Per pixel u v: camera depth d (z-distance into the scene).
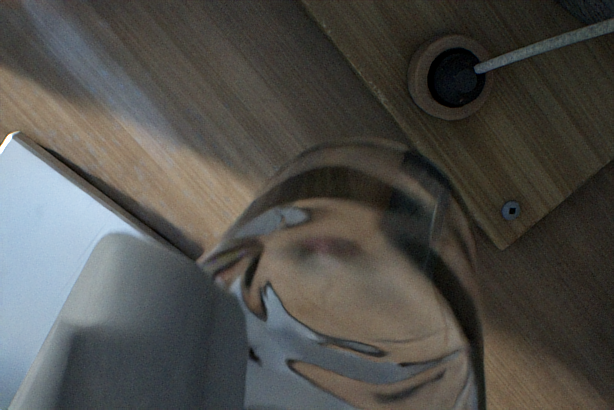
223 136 0.380
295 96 0.376
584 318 0.430
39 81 0.365
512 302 0.423
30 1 0.353
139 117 0.374
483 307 0.423
